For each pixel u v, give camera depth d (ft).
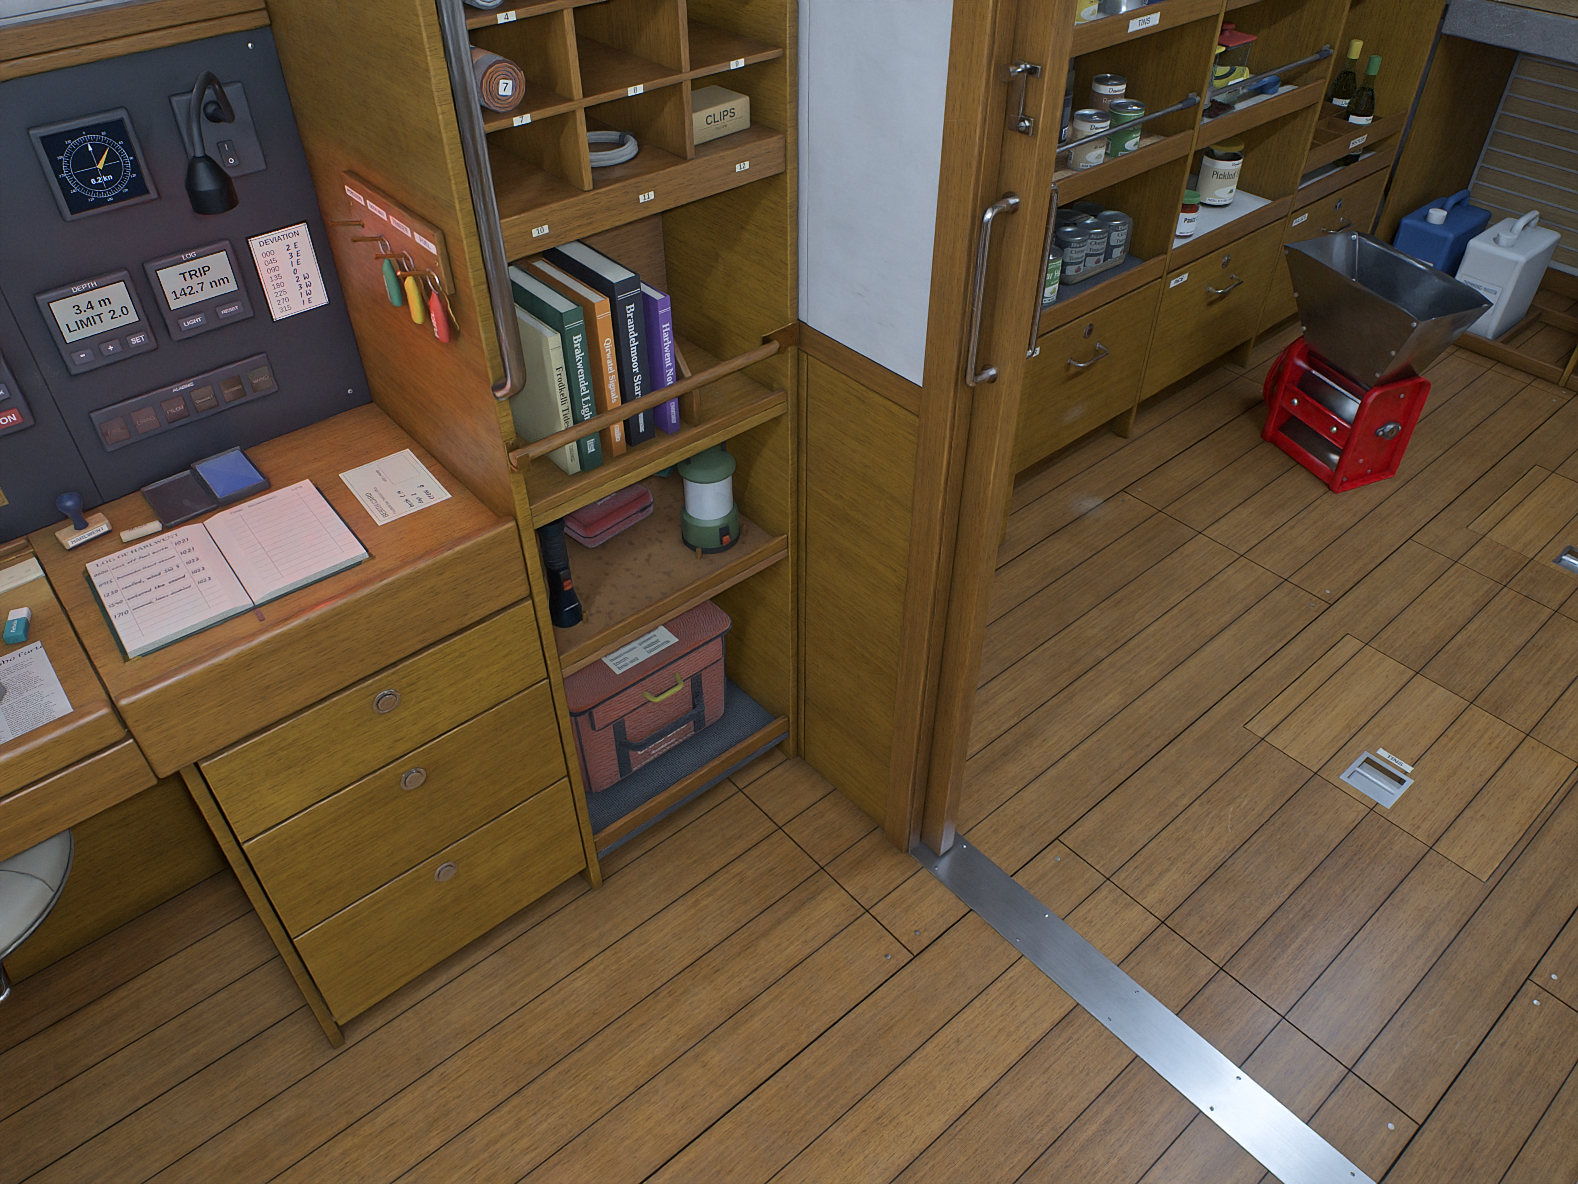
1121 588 8.507
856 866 6.644
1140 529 9.051
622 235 5.567
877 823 6.852
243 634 4.372
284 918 5.004
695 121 4.497
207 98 4.453
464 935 5.927
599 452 5.058
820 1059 5.751
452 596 4.720
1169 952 6.189
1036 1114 5.523
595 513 6.063
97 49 4.131
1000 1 3.671
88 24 4.073
